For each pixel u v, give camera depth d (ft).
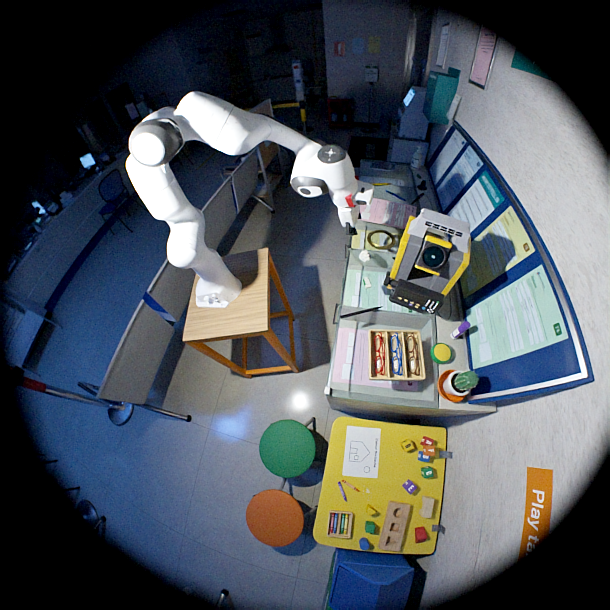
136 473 3.720
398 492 2.355
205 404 4.626
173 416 4.147
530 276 1.519
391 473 2.496
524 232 1.637
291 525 2.689
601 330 0.848
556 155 1.149
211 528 3.210
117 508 3.195
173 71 9.991
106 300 6.538
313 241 7.041
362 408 2.954
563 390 1.083
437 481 2.362
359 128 12.694
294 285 6.184
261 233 7.451
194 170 11.236
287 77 16.392
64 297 6.938
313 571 2.762
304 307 5.796
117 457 3.876
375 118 12.204
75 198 6.739
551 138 1.156
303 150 1.762
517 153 1.668
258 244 7.170
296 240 7.123
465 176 2.698
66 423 4.207
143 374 3.295
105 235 8.920
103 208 7.587
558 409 1.084
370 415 4.340
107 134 14.214
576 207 1.044
